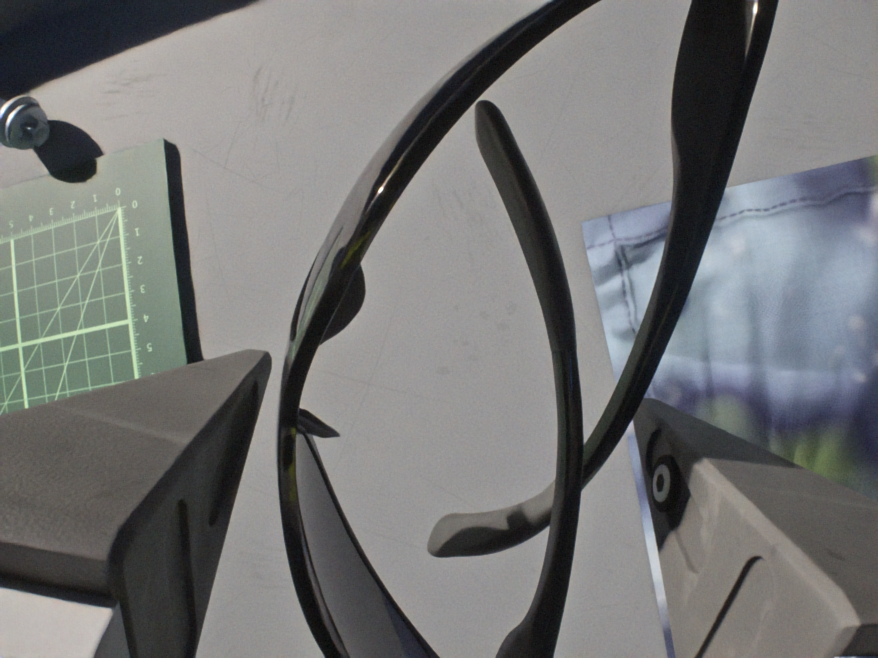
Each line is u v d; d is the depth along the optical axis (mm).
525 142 207
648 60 202
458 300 208
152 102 231
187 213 226
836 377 186
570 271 203
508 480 203
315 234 217
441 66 213
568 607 197
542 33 76
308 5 223
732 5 83
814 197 190
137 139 232
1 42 247
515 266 206
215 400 81
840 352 187
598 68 204
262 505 216
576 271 202
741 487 77
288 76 222
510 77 209
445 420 207
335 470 212
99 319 227
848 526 69
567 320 96
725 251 194
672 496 90
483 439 205
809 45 193
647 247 198
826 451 186
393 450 209
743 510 72
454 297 208
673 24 201
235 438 89
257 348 219
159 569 58
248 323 220
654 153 200
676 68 94
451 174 211
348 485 211
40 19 243
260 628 214
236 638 215
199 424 73
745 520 71
